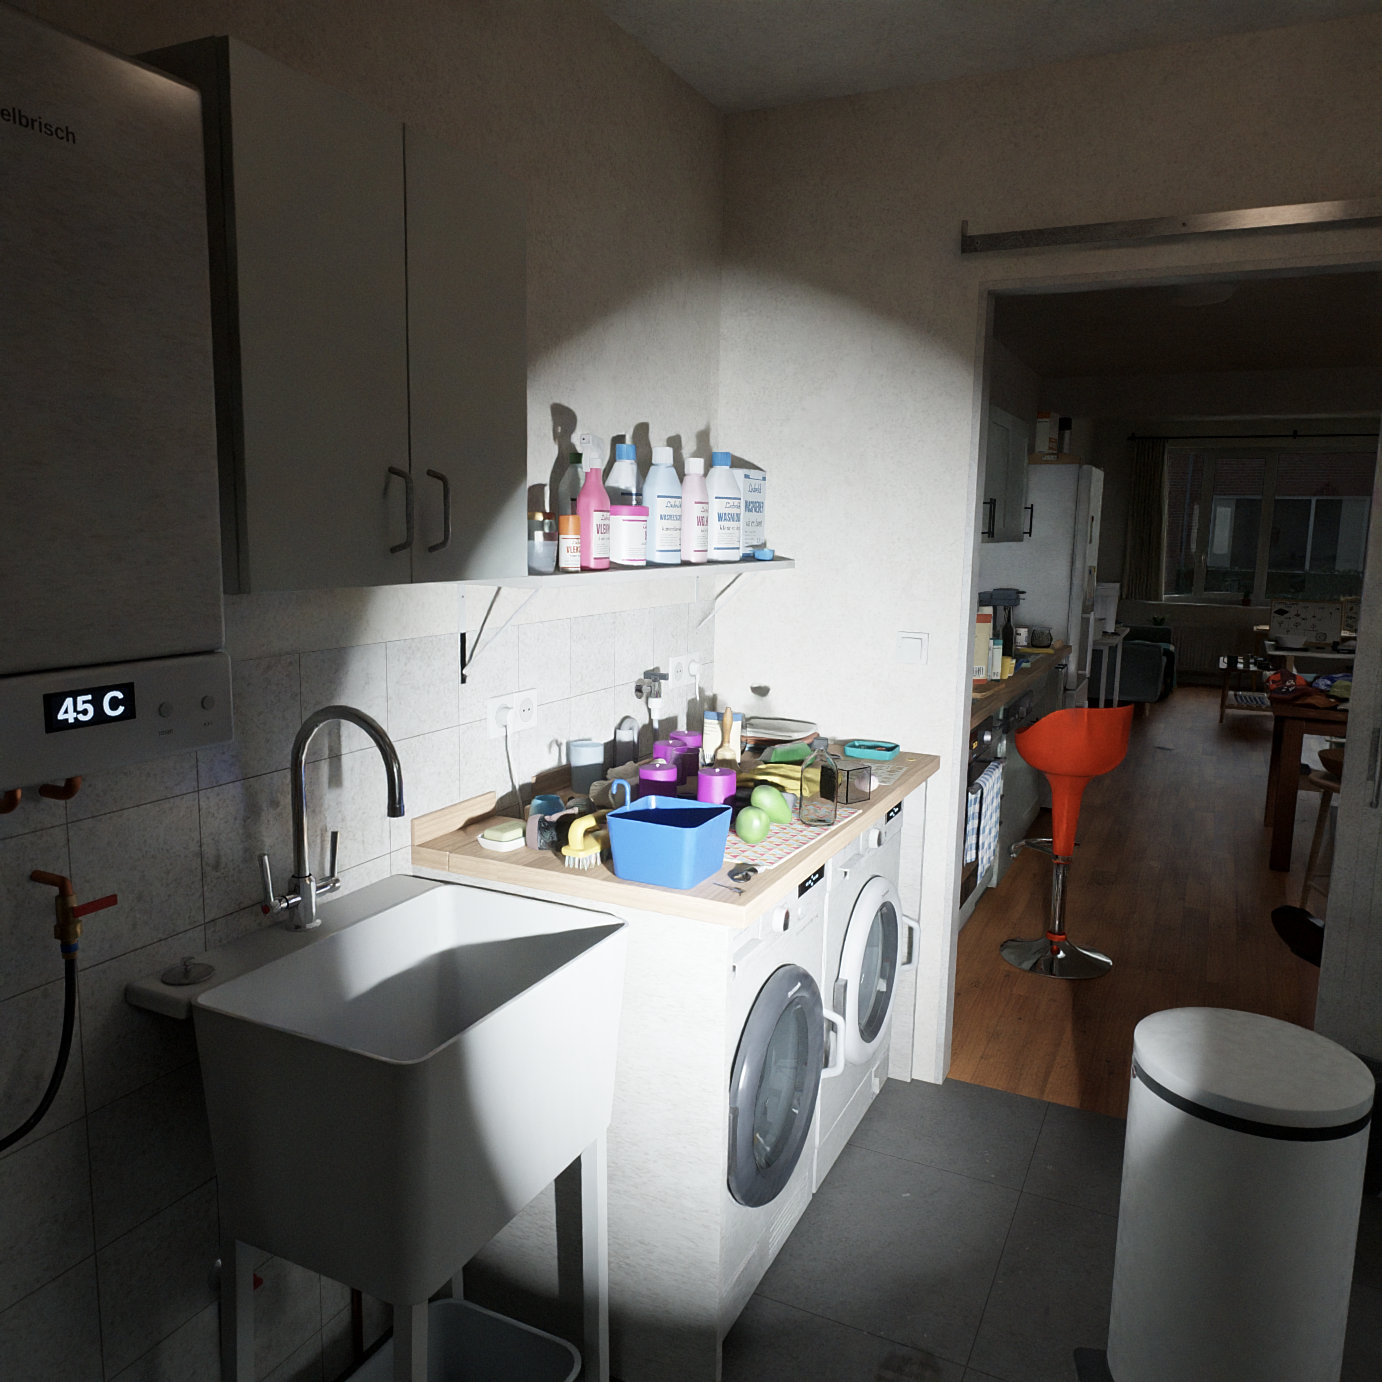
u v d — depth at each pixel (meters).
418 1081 1.301
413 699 1.982
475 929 1.900
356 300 1.411
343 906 1.802
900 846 2.948
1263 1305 1.646
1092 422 10.909
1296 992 3.666
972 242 2.662
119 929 1.478
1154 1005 3.543
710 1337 1.857
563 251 2.302
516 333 1.727
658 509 2.360
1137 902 4.523
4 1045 1.347
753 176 2.925
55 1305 1.438
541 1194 1.981
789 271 2.914
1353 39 2.316
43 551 1.055
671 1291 1.881
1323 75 2.347
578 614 2.475
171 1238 1.598
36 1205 1.402
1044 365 7.326
